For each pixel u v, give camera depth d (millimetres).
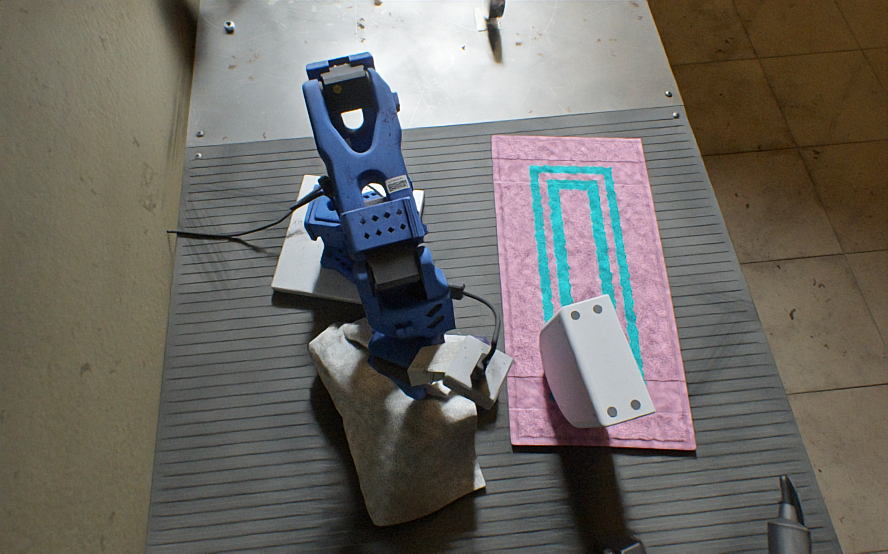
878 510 1256
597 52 670
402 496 443
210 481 474
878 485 1277
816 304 1457
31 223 372
